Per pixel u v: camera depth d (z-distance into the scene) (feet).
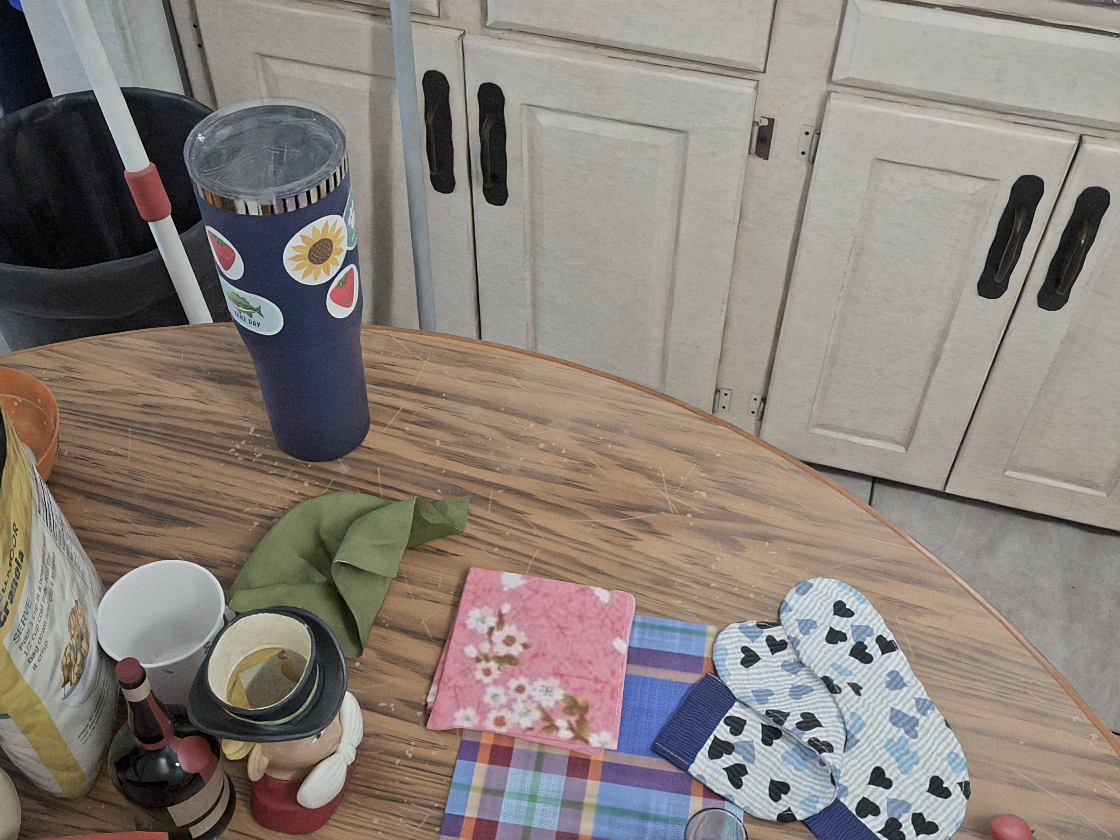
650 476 3.139
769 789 2.574
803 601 2.877
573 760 2.623
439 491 3.100
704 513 3.064
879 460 5.868
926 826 2.526
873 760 2.612
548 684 2.702
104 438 3.201
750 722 2.663
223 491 3.092
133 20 4.911
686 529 3.031
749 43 4.468
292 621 2.280
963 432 5.589
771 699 2.684
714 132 4.796
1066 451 5.493
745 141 4.788
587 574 2.941
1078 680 5.595
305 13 4.936
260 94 5.305
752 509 3.074
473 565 2.954
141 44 4.999
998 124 4.469
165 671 2.480
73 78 5.120
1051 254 4.770
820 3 4.366
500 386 3.337
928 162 4.630
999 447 5.587
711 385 5.817
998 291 4.955
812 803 2.536
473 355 3.412
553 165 5.139
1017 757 2.646
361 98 5.169
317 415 3.015
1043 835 2.533
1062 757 2.647
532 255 5.565
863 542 3.011
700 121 4.778
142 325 4.456
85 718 2.411
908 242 4.920
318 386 2.941
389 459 3.166
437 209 5.498
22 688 2.195
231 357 3.397
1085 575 5.972
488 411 3.277
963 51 4.278
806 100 4.660
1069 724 2.698
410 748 2.643
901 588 2.925
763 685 2.721
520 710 2.659
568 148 5.054
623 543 3.001
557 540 3.005
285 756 2.333
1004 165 4.549
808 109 4.686
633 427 3.246
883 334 5.302
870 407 5.637
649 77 4.700
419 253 5.144
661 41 4.563
